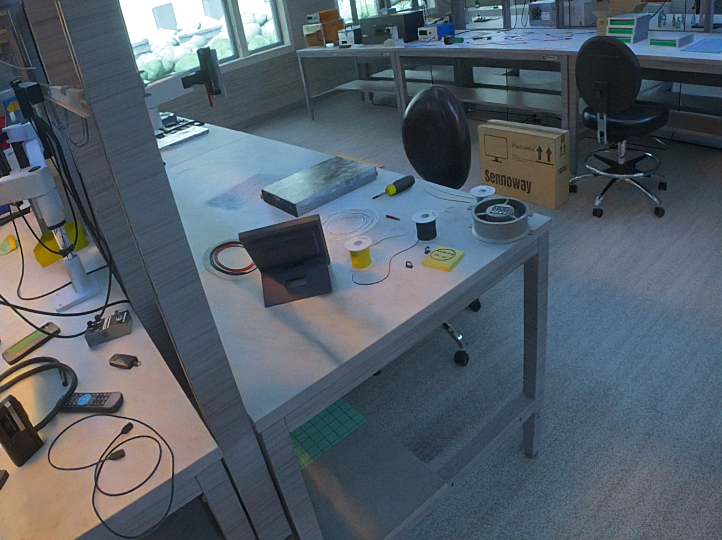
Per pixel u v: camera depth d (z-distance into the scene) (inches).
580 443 65.59
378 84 236.85
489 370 81.29
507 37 158.33
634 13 126.10
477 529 58.43
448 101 76.08
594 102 107.25
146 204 26.40
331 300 45.10
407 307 42.06
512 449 67.34
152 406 37.07
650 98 151.24
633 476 59.41
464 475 54.29
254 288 49.44
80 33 22.03
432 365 85.00
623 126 106.21
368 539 47.95
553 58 129.40
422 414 76.17
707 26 123.15
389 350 40.71
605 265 99.44
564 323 87.19
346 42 208.23
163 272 28.03
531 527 57.08
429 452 69.85
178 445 33.18
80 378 41.71
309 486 54.69
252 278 51.23
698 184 121.27
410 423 75.10
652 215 112.51
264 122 266.64
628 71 98.45
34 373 43.23
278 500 38.53
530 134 120.49
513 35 160.35
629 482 58.86
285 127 247.30
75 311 52.48
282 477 37.22
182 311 29.40
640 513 55.07
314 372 37.28
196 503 54.98
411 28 181.77
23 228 83.04
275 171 79.53
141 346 44.33
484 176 138.40
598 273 97.62
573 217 118.66
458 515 60.59
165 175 26.62
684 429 63.20
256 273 51.68
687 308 83.32
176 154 103.23
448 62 203.78
